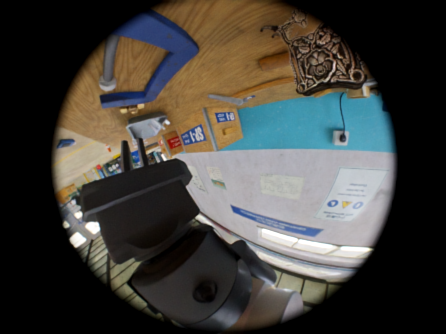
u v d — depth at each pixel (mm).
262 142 635
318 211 508
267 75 145
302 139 438
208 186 1627
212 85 167
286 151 545
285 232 925
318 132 351
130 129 172
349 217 274
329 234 449
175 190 67
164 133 573
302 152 471
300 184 563
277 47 56
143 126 235
